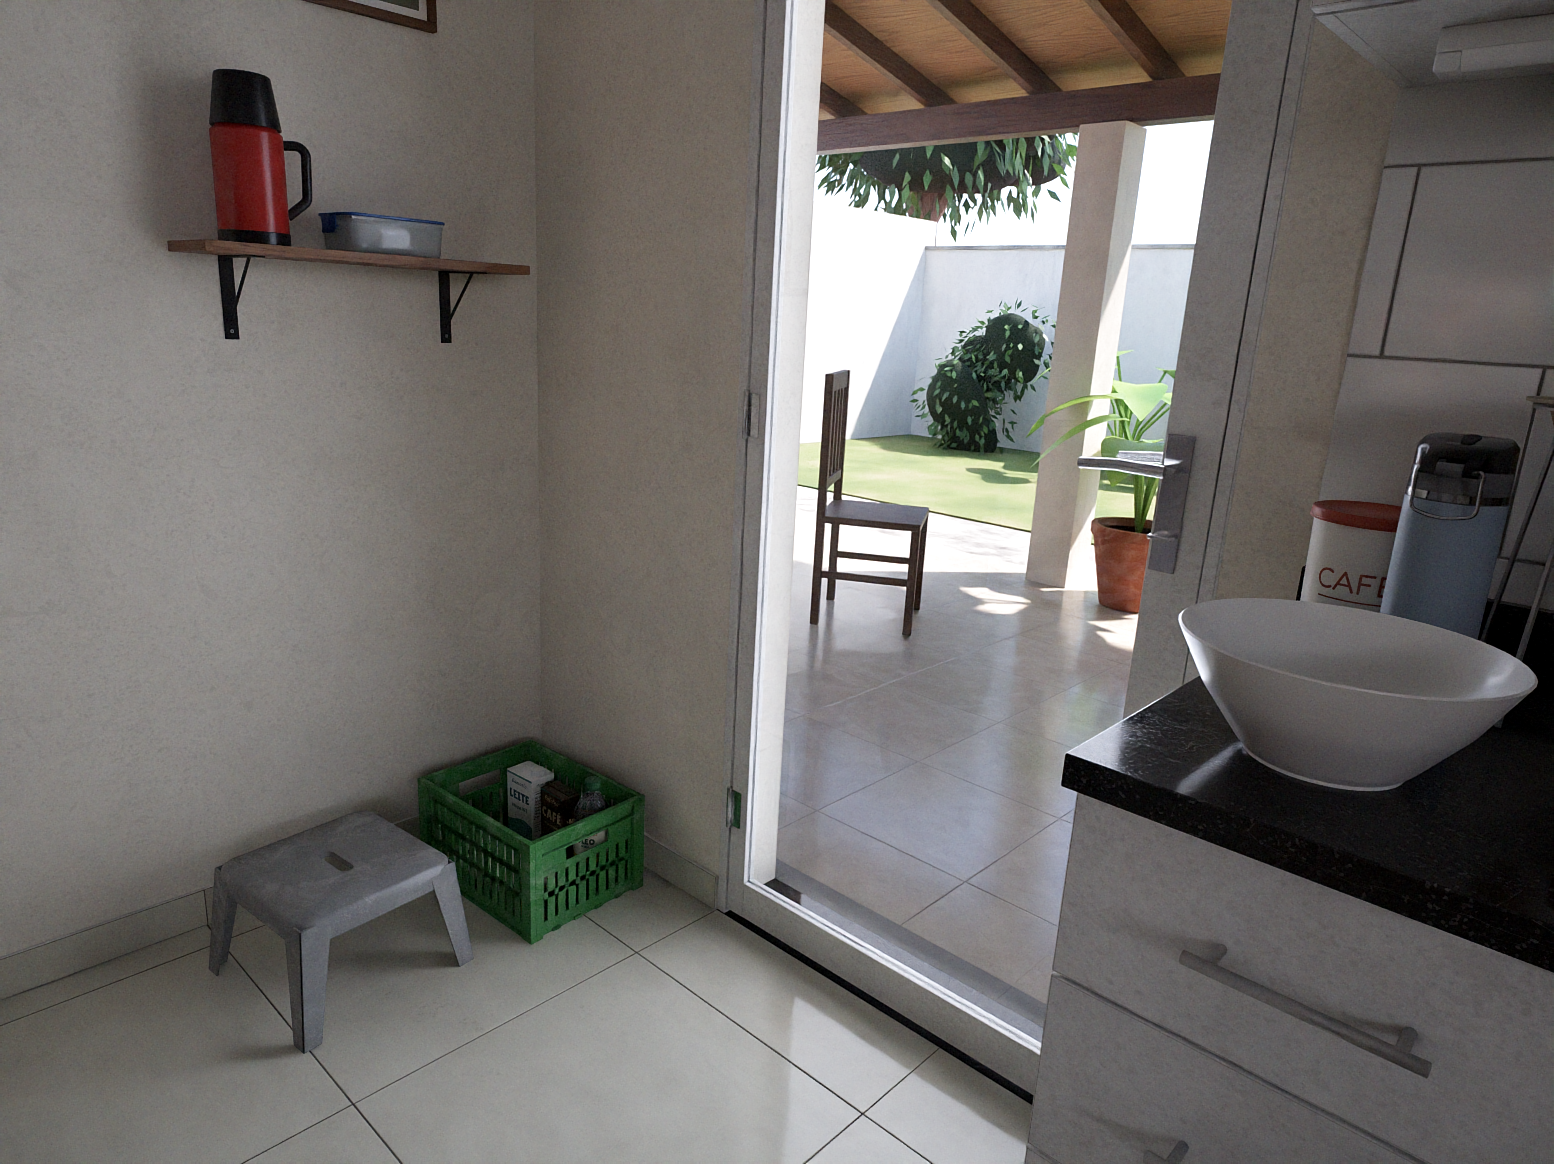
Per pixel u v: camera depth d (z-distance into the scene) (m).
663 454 2.018
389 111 1.913
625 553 2.155
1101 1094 0.869
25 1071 1.599
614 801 2.198
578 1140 1.522
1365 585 1.033
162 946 1.917
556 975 1.893
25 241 1.557
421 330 2.053
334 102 1.839
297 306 1.868
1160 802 0.757
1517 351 1.045
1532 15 0.824
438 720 2.281
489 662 2.348
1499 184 1.034
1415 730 0.700
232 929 1.871
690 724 2.095
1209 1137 0.805
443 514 2.179
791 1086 1.650
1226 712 0.805
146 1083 1.588
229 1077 1.608
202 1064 1.632
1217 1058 0.791
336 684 2.084
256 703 1.972
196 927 1.971
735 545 1.916
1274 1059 0.758
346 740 2.128
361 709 2.137
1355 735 0.715
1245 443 1.252
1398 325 1.114
